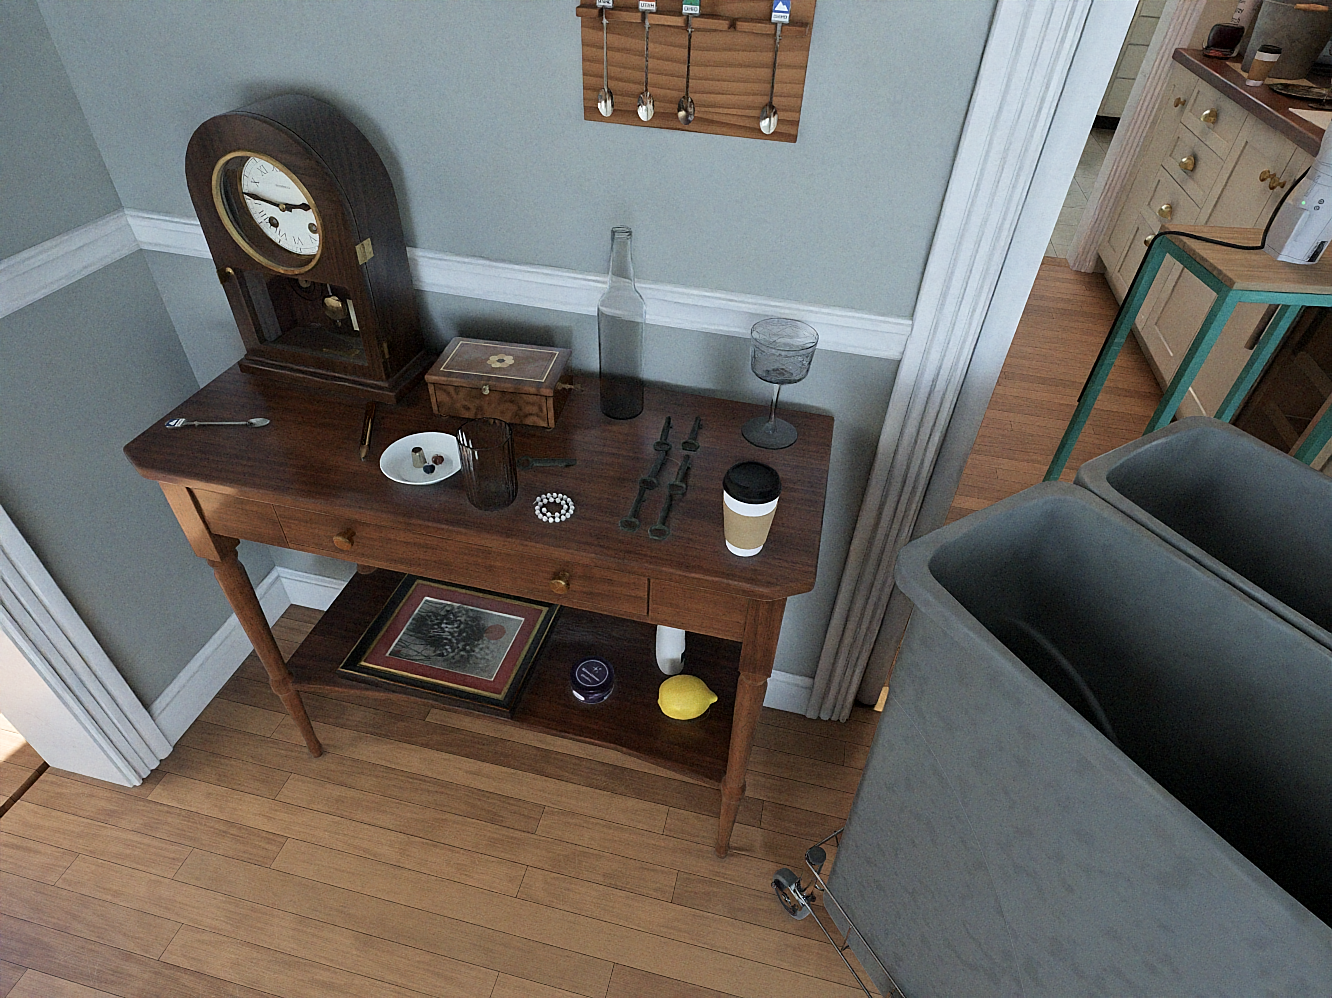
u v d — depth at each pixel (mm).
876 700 1629
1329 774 695
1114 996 687
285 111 910
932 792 841
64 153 1102
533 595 1014
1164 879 594
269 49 999
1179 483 997
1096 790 623
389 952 1243
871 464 1198
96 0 1009
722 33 862
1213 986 590
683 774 1254
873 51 849
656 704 1342
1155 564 778
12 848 1343
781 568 880
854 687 1531
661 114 931
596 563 889
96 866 1326
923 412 1110
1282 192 2086
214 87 1049
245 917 1274
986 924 829
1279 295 1404
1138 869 613
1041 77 820
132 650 1382
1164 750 836
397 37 954
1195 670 777
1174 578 766
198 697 1550
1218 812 802
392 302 1051
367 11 942
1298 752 713
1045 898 721
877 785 945
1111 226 3322
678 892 1335
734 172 965
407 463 993
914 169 916
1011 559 871
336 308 1103
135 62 1052
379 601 1496
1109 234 3329
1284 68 2488
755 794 1481
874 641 1538
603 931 1281
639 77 910
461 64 957
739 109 908
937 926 919
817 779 1511
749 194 978
